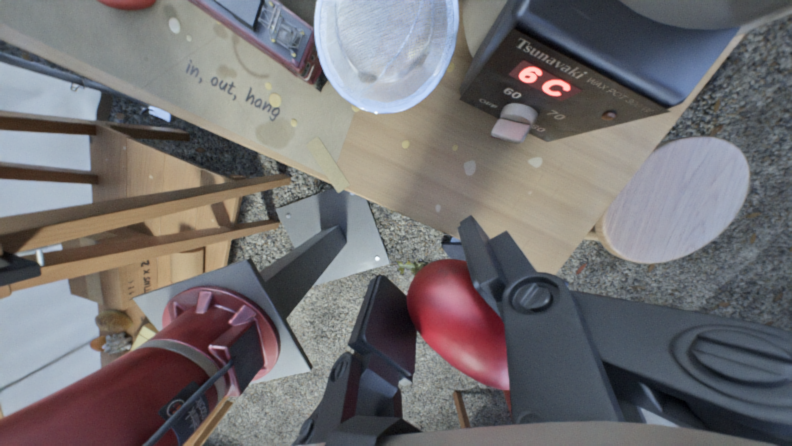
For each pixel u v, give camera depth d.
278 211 0.973
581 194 0.234
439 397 1.298
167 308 0.345
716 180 0.443
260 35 0.168
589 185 0.231
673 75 0.100
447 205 0.247
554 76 0.117
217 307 0.335
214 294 0.331
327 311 1.167
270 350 0.361
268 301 0.341
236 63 0.215
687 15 0.089
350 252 1.017
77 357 1.004
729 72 0.728
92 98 0.705
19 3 0.210
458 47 0.200
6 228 0.275
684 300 1.004
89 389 0.204
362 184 0.245
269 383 1.354
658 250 0.496
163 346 0.263
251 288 0.335
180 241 0.522
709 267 0.949
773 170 0.812
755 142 0.786
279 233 1.018
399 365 0.080
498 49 0.117
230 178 0.669
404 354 0.085
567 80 0.117
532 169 0.229
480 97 0.172
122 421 0.200
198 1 0.165
